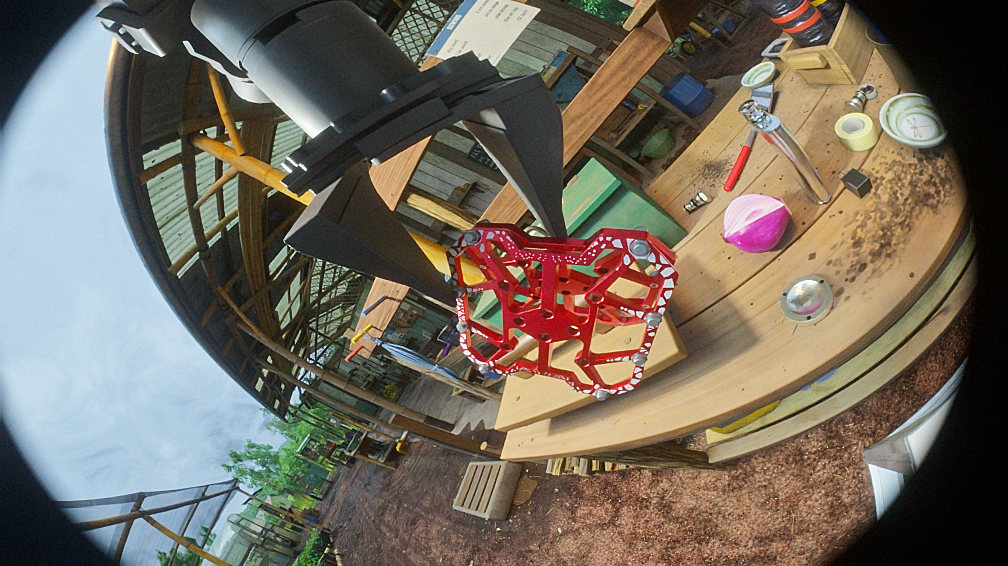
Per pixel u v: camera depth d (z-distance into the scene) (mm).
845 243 94
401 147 72
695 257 291
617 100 401
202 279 1870
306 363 2317
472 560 738
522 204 614
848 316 77
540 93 66
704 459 378
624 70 351
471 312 714
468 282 979
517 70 2297
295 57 54
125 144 487
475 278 964
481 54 396
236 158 857
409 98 62
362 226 100
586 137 474
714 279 243
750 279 195
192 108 723
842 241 97
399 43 2567
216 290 1883
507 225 113
